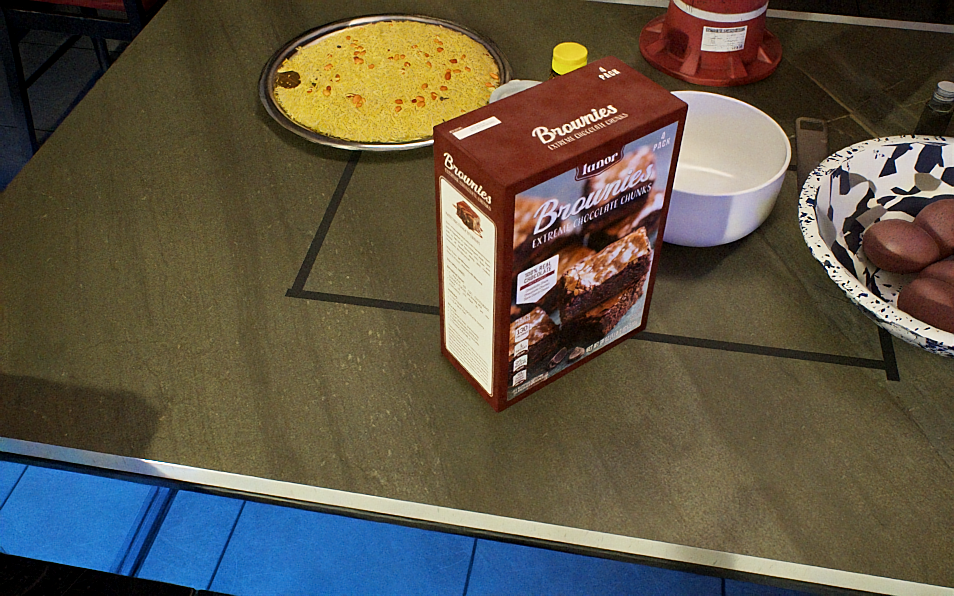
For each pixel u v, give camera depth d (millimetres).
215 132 1244
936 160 1075
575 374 947
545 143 751
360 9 1483
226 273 1051
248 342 976
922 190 1087
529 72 1352
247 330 989
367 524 1839
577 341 920
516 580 1755
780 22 1458
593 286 876
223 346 972
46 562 793
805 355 966
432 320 1000
